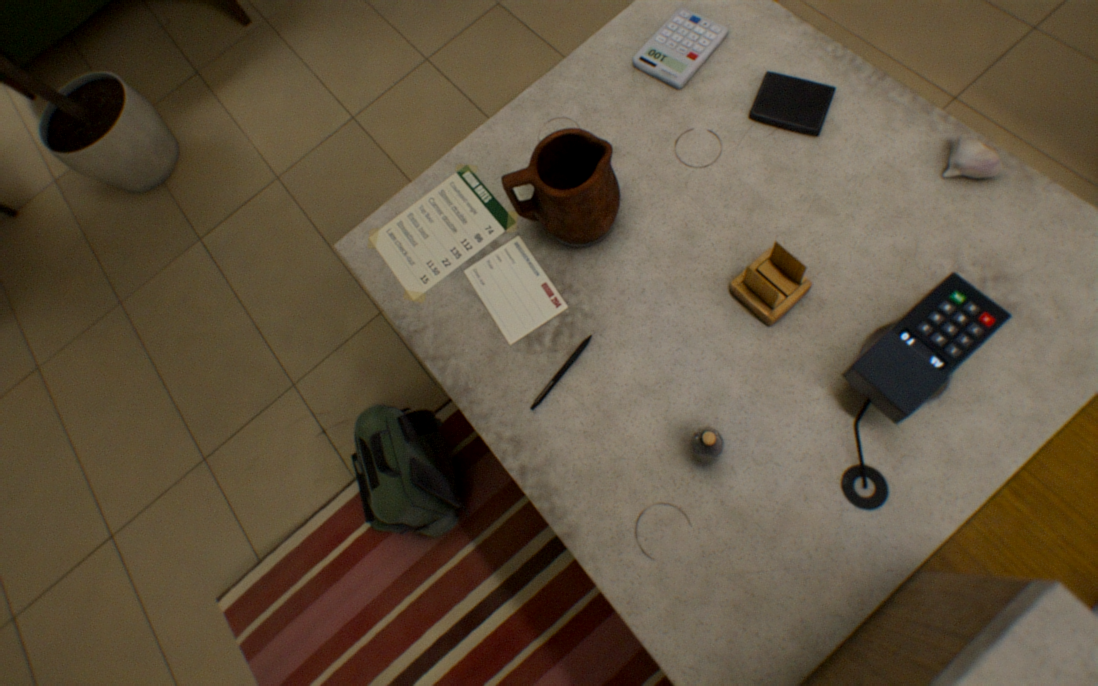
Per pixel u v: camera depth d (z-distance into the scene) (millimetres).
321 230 2131
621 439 970
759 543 883
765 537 885
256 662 1667
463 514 1704
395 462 1414
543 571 1616
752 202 1069
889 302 968
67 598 1835
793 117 1092
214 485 1874
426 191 1200
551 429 995
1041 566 815
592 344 1032
